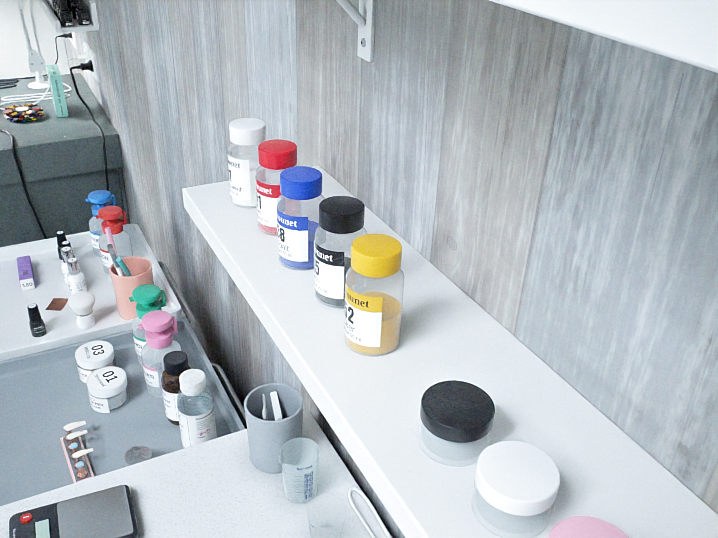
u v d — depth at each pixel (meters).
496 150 0.485
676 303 0.375
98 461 0.984
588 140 0.407
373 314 0.464
